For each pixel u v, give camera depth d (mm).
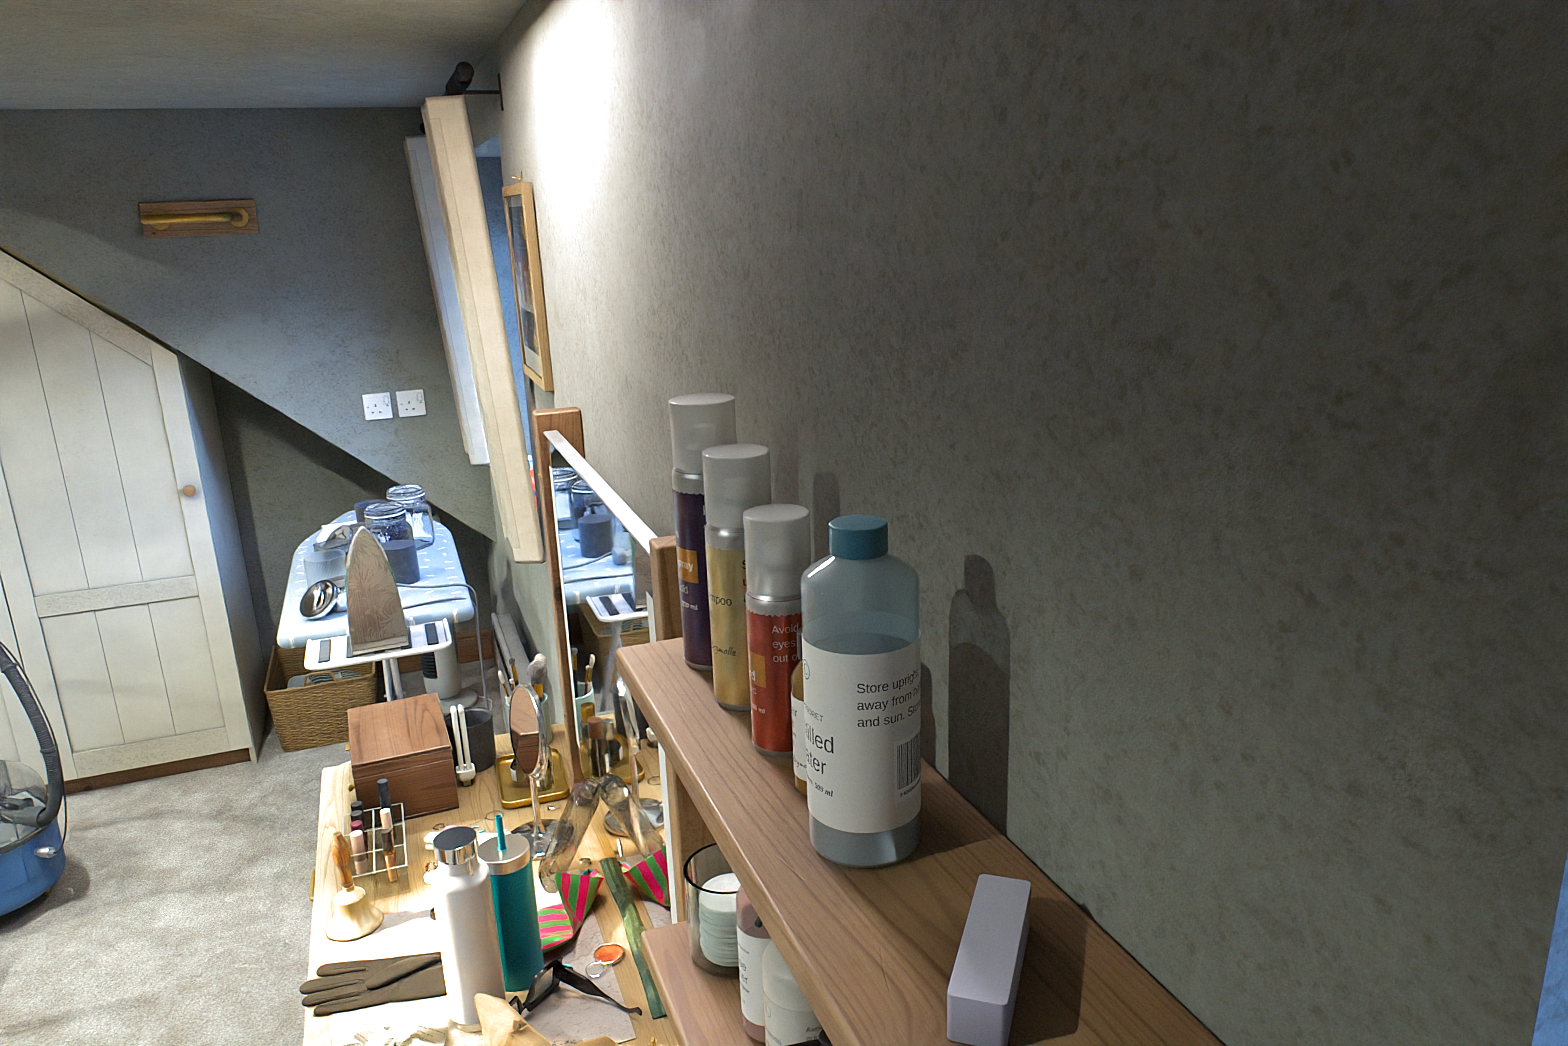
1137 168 451
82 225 3178
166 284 3289
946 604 665
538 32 1726
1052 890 577
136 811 3532
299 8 1780
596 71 1374
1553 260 298
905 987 510
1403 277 342
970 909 526
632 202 1287
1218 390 424
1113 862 534
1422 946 369
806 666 588
